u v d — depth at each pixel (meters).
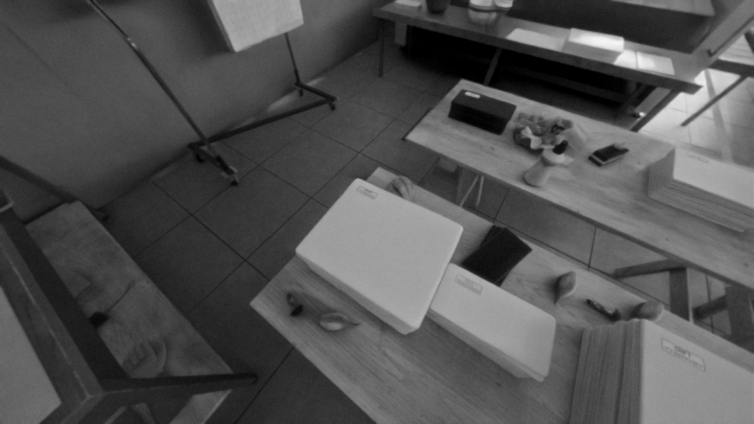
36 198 1.427
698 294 1.354
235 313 1.291
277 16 1.708
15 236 0.728
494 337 0.480
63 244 1.285
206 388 0.786
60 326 0.513
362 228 0.576
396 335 0.561
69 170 1.485
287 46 2.292
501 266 0.616
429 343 0.552
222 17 1.422
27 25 1.144
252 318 1.276
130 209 1.684
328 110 2.384
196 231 1.582
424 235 0.564
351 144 2.089
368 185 0.656
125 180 1.743
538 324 0.494
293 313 0.560
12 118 1.230
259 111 2.370
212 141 1.912
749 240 0.708
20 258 0.606
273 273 1.419
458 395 0.497
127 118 1.593
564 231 1.589
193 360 0.983
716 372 0.393
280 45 2.229
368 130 2.202
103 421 0.522
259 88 2.258
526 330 0.487
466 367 0.525
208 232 1.578
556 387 0.505
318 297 0.610
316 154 2.014
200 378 0.768
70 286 1.098
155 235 1.564
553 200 0.792
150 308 1.099
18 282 0.544
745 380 0.387
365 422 1.037
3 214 0.782
